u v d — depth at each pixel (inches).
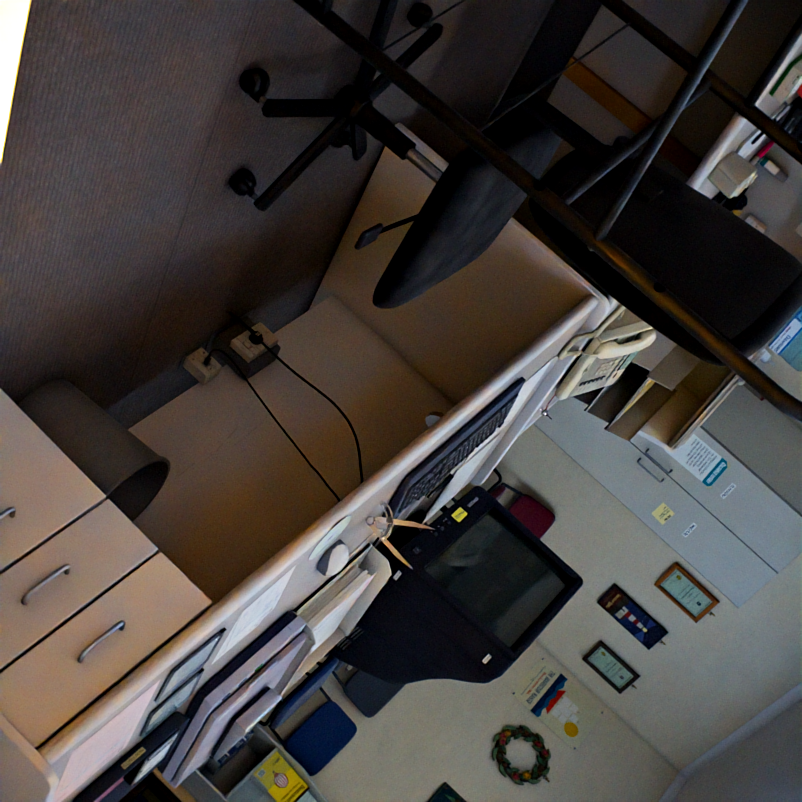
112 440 105.35
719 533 253.21
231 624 91.57
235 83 95.86
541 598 124.25
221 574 118.09
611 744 325.12
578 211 90.02
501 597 121.42
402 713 309.07
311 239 134.11
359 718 304.02
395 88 121.97
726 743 310.97
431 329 138.70
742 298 88.24
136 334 115.48
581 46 139.52
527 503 307.70
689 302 86.62
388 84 107.38
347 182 130.29
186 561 117.56
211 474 124.51
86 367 111.82
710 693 306.81
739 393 254.01
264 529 122.87
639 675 319.21
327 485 125.90
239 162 106.61
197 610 87.56
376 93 106.21
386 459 133.68
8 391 102.71
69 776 84.52
